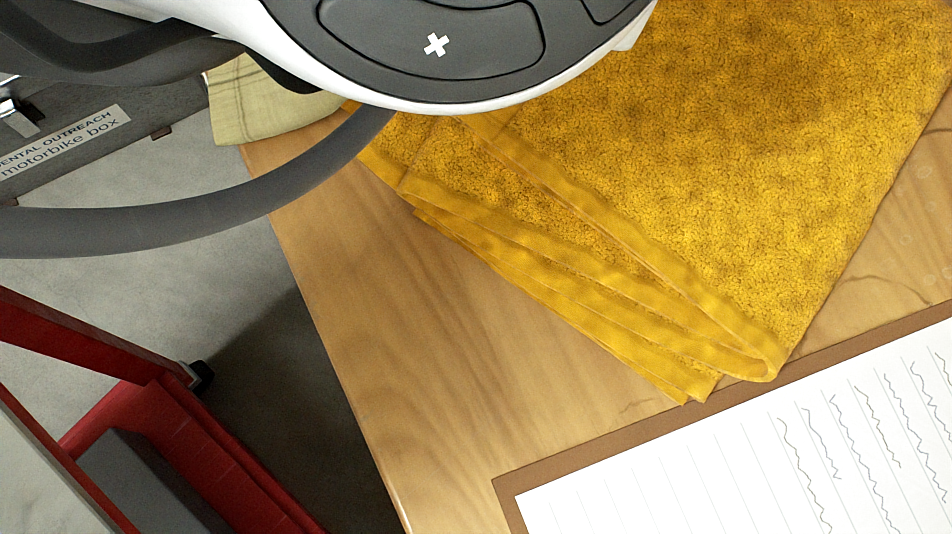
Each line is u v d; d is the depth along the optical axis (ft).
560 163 1.612
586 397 1.634
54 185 4.729
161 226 0.510
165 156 4.753
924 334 1.636
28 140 4.295
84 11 0.558
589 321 1.609
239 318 4.574
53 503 1.746
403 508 1.599
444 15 0.449
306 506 4.384
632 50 1.654
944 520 1.571
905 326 1.643
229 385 4.507
